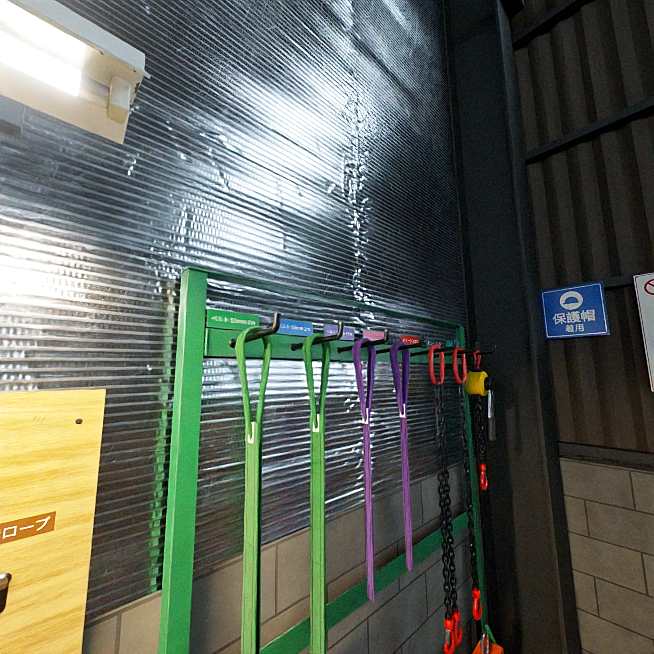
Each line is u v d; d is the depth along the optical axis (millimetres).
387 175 1658
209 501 861
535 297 1934
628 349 1803
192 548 752
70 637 604
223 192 999
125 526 729
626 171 1895
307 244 1216
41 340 668
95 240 754
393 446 1429
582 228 2006
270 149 1147
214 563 851
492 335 2083
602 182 1961
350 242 1391
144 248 825
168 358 833
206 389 891
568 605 1669
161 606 735
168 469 802
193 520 761
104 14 825
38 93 433
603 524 1734
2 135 664
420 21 2169
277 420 1035
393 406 1463
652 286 1691
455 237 2145
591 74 2043
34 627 574
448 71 2371
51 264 694
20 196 672
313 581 828
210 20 1040
